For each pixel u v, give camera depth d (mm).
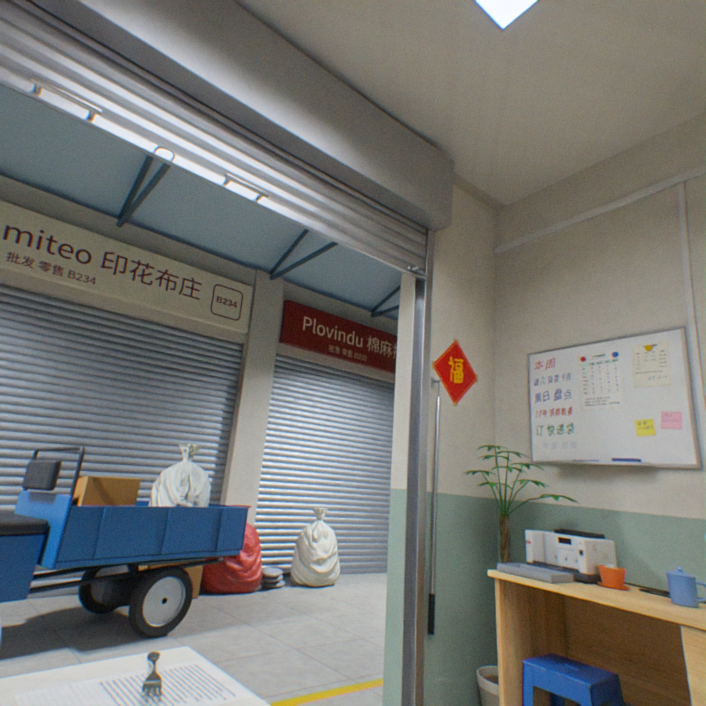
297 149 2213
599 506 2450
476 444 2851
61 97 1705
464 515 2687
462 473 2735
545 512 2641
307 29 2196
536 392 2809
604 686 1978
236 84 1981
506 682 2115
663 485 2274
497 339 3107
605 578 2109
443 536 2564
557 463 2607
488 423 2951
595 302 2685
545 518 2635
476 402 2916
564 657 2201
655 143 2660
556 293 2870
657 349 2398
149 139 1862
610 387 2515
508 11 2033
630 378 2456
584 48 2213
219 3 1996
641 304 2510
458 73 2348
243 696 684
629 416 2422
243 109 2020
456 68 2324
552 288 2897
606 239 2725
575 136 2690
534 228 3091
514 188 3123
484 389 2983
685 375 2292
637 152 2719
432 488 2573
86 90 1757
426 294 2666
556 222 2983
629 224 2652
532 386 2836
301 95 2180
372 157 2399
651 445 2328
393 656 2322
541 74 2337
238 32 2029
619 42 2185
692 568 2145
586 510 2491
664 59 2257
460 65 2309
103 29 1756
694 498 2184
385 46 2241
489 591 2704
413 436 2541
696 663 1640
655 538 2258
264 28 2113
